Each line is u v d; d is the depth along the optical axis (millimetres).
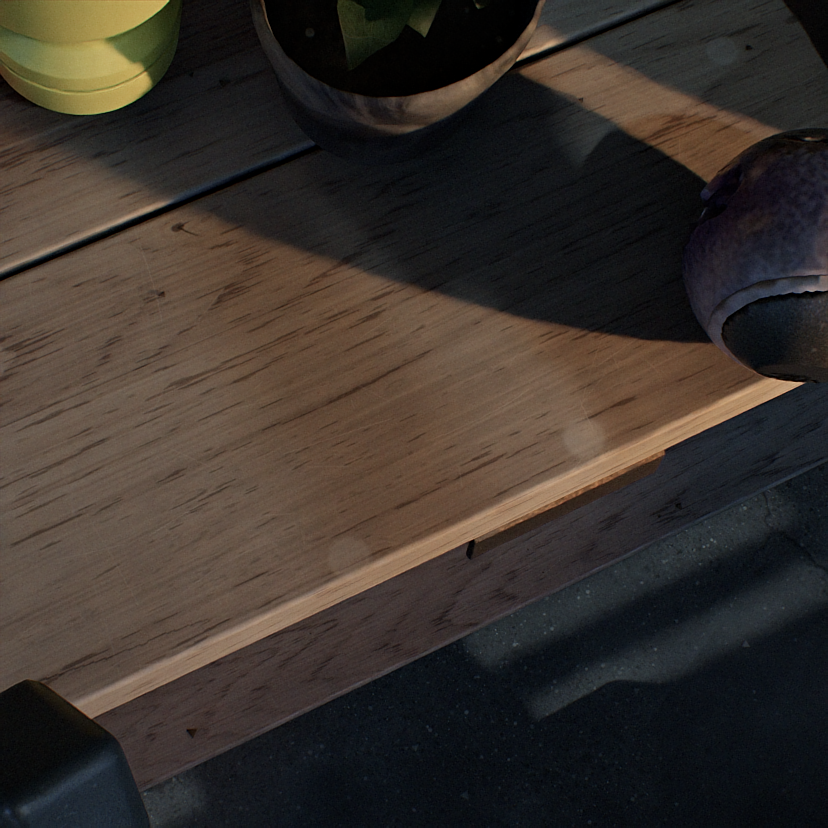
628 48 647
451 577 1234
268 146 623
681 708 1398
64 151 615
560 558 1245
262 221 615
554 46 646
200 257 609
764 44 653
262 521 587
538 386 609
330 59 571
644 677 1402
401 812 1356
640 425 609
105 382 594
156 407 594
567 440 605
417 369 606
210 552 583
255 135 623
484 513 596
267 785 1351
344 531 589
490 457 601
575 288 620
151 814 1337
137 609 575
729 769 1390
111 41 565
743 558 1436
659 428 610
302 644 1211
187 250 610
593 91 641
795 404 1293
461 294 615
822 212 552
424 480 596
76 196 611
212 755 1191
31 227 606
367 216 619
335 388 602
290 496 590
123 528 582
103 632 572
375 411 601
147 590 577
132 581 578
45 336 597
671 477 1269
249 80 629
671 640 1412
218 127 623
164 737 1186
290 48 570
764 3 658
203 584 580
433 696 1382
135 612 575
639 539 1255
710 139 641
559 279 620
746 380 617
